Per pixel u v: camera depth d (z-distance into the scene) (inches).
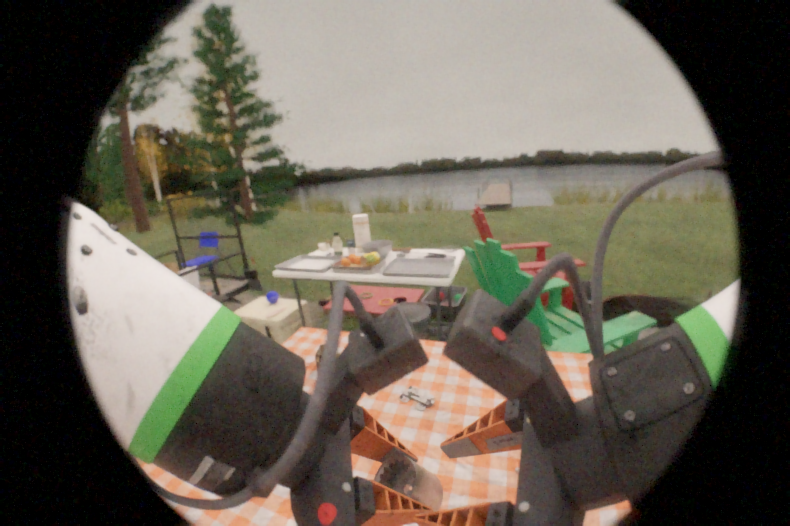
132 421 4.39
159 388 4.68
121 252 5.35
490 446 8.67
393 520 7.34
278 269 77.50
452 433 24.17
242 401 5.54
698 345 4.15
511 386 5.22
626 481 4.03
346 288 6.20
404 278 64.79
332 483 6.31
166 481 19.46
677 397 3.99
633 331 47.63
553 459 5.80
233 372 5.69
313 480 6.37
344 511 5.88
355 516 6.41
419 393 29.17
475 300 6.03
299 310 82.50
